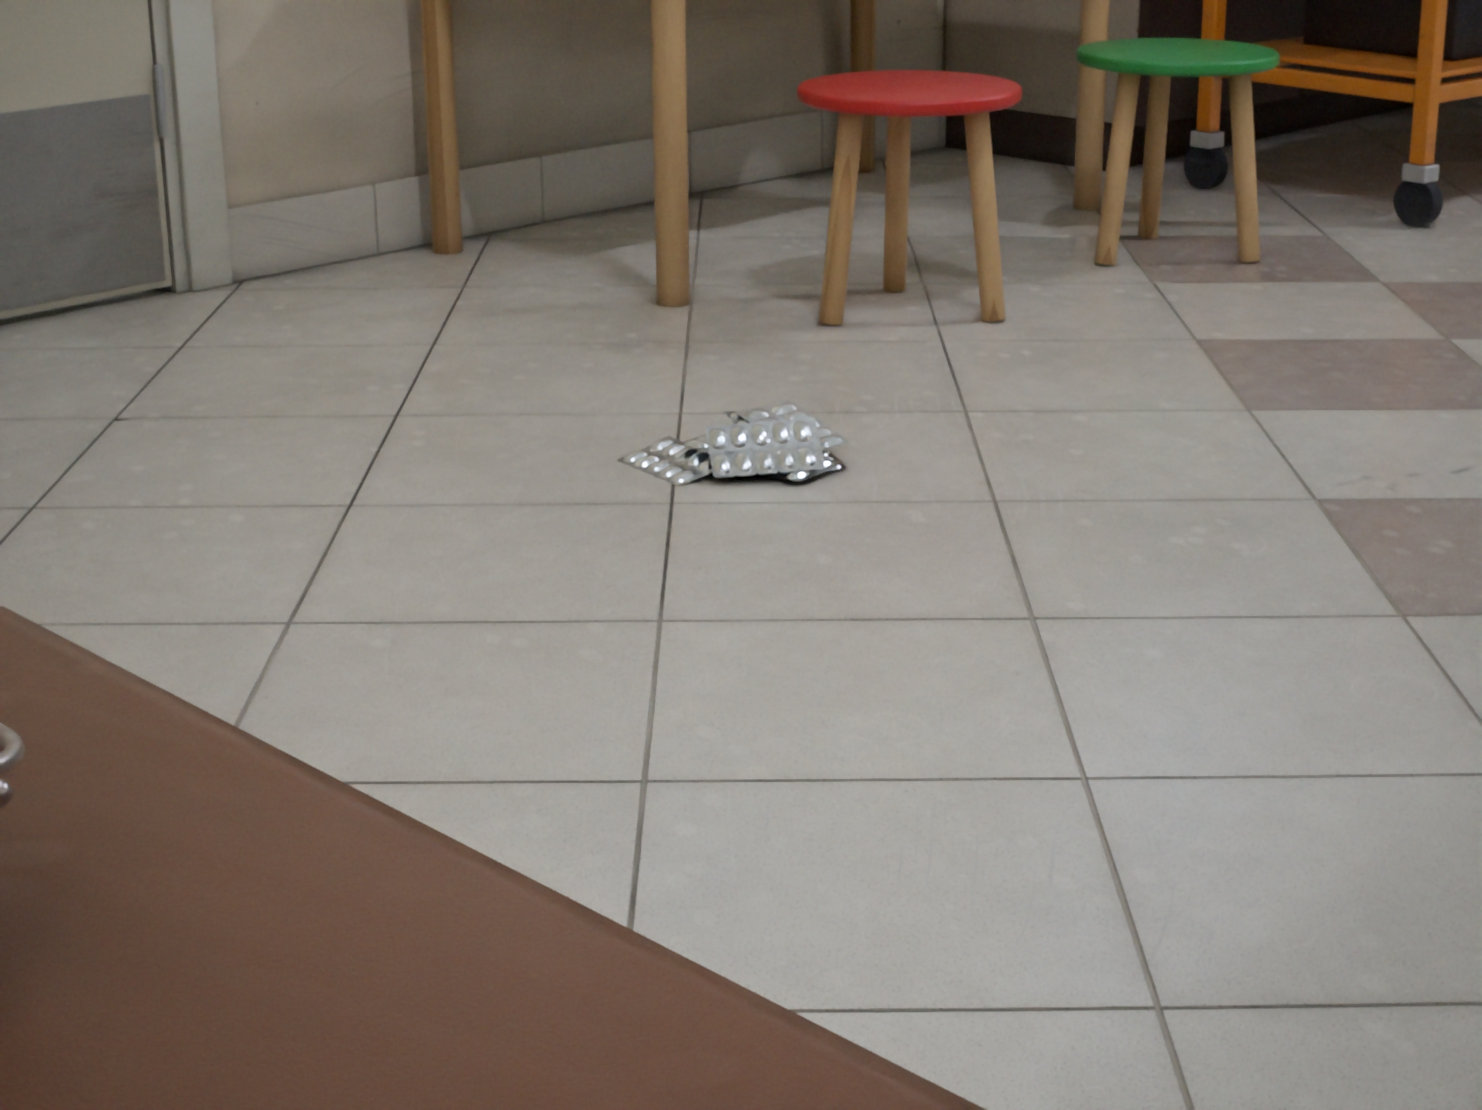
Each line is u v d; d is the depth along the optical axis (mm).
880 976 1302
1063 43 3721
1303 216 3376
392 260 3122
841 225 2710
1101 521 2056
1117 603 1861
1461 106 4390
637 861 1442
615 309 2839
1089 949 1328
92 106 2801
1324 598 1868
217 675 1731
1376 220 3339
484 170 3250
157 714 592
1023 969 1307
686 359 2612
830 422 2361
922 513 2081
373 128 3108
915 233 3264
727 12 3527
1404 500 2107
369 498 2135
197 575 1940
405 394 2476
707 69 3525
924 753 1588
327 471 2216
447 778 1556
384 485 2172
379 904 492
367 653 1771
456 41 3172
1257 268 3036
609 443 2296
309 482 2183
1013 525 2047
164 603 1877
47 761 560
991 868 1425
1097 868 1424
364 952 470
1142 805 1508
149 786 548
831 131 3743
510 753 1594
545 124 3322
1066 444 2281
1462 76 4499
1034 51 3767
